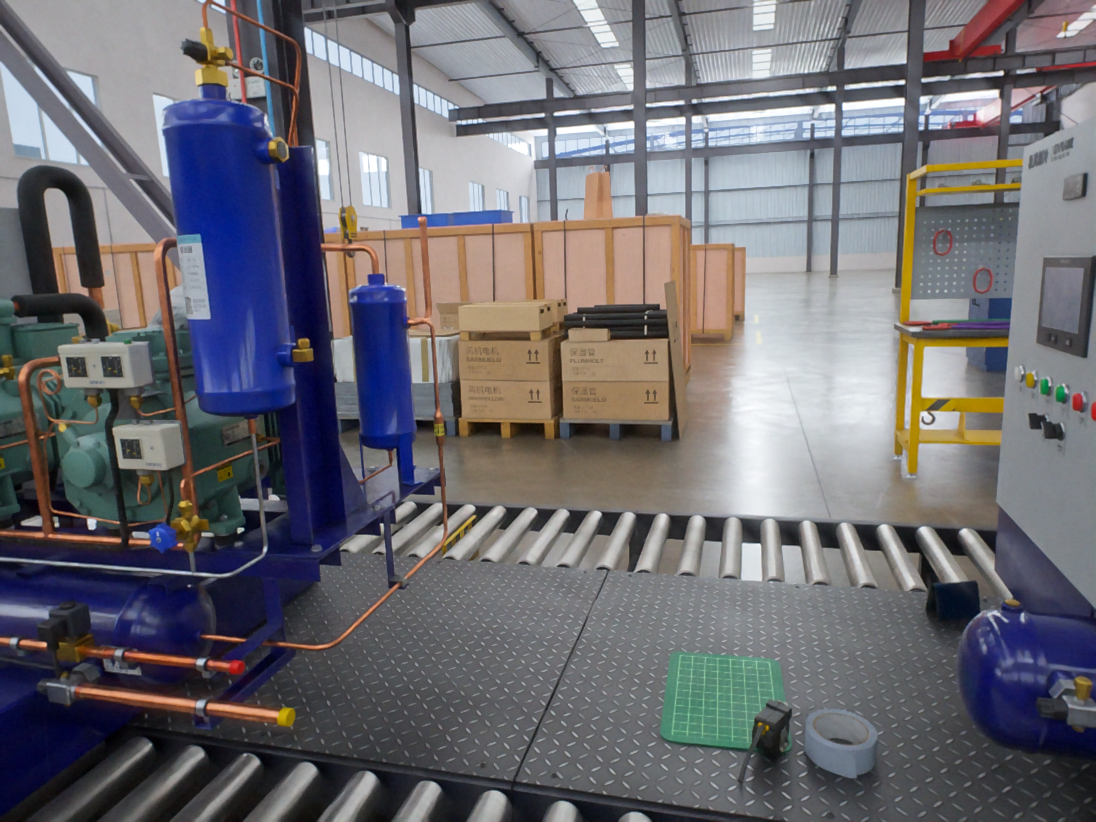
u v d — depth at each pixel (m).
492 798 1.139
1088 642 0.968
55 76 5.637
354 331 1.546
